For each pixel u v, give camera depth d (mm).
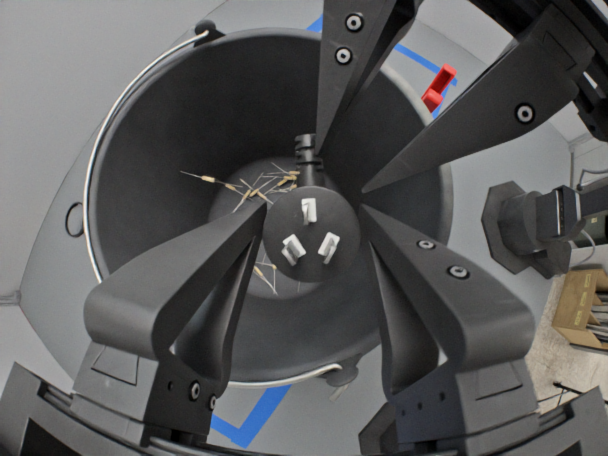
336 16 55
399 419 57
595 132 52
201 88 223
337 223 97
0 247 287
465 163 464
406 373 67
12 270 335
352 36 57
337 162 369
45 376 289
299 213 97
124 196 195
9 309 320
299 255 99
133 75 451
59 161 384
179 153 271
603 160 970
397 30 71
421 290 53
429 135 64
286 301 374
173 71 182
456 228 440
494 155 474
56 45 225
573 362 1134
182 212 315
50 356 345
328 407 379
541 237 346
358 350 146
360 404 382
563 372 1120
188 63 186
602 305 938
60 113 326
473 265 54
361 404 382
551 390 1096
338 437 369
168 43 477
